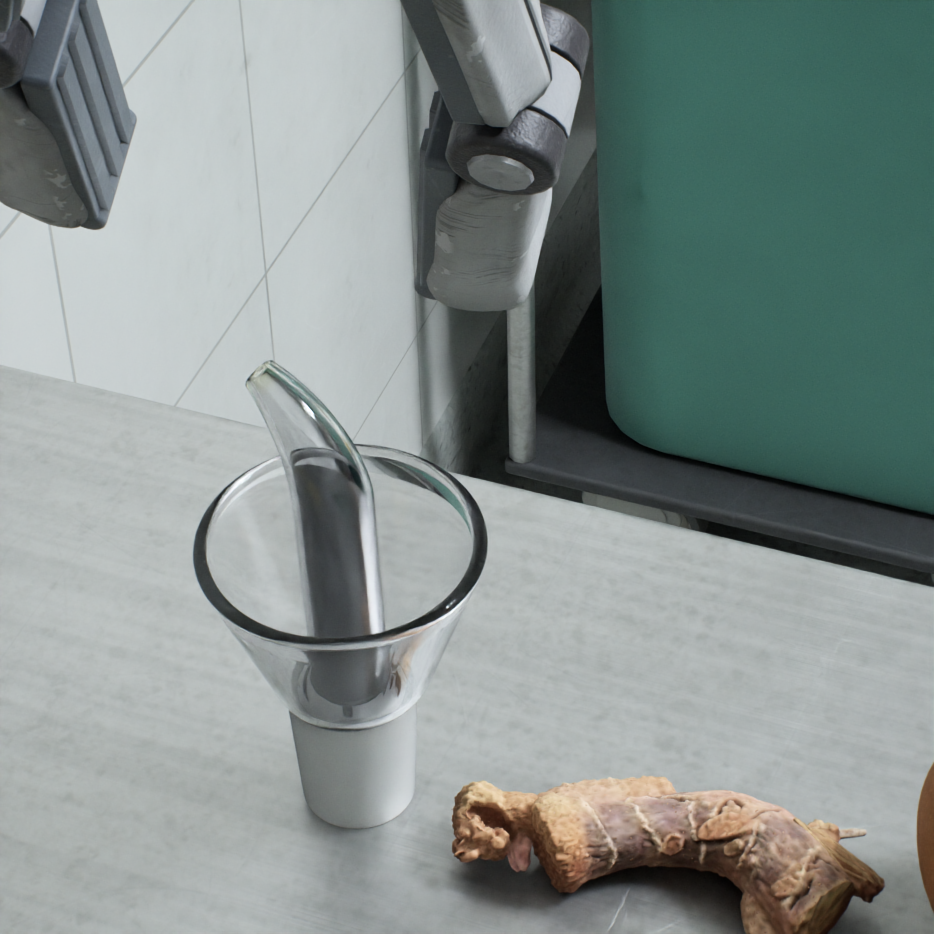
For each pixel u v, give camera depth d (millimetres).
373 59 1503
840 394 1629
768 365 1634
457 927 478
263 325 1435
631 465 1719
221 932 478
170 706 519
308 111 1426
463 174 275
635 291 1636
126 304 1260
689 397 1677
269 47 1355
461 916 480
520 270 299
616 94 1543
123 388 1279
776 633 529
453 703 518
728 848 474
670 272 1612
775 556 545
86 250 1206
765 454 1687
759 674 521
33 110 286
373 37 1495
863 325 1585
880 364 1601
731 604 535
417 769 505
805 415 1651
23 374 594
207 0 1269
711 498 1694
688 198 1568
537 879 485
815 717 512
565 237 1965
